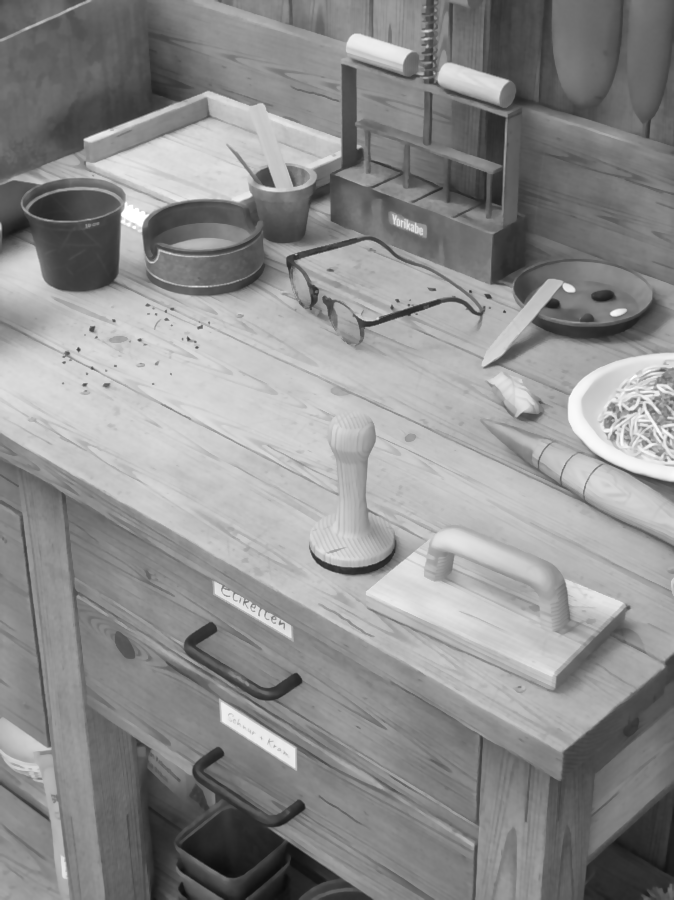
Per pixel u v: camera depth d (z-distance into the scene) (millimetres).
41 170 1993
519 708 1238
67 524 1595
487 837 1347
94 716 1720
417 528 1417
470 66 1767
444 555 1319
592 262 1753
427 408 1567
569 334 1665
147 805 2014
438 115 1872
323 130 1999
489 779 1317
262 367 1628
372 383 1603
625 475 1413
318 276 1775
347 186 1839
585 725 1223
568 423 1544
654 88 1573
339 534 1373
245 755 1541
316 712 1440
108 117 2049
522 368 1622
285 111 2029
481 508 1439
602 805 1505
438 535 1314
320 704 1432
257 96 2051
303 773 1490
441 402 1575
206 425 1549
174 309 1724
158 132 2038
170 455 1508
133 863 1853
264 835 1848
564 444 1516
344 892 1816
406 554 1388
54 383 1609
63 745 1762
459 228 1754
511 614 1299
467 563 1351
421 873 1430
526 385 1597
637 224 1751
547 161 1796
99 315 1713
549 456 1449
